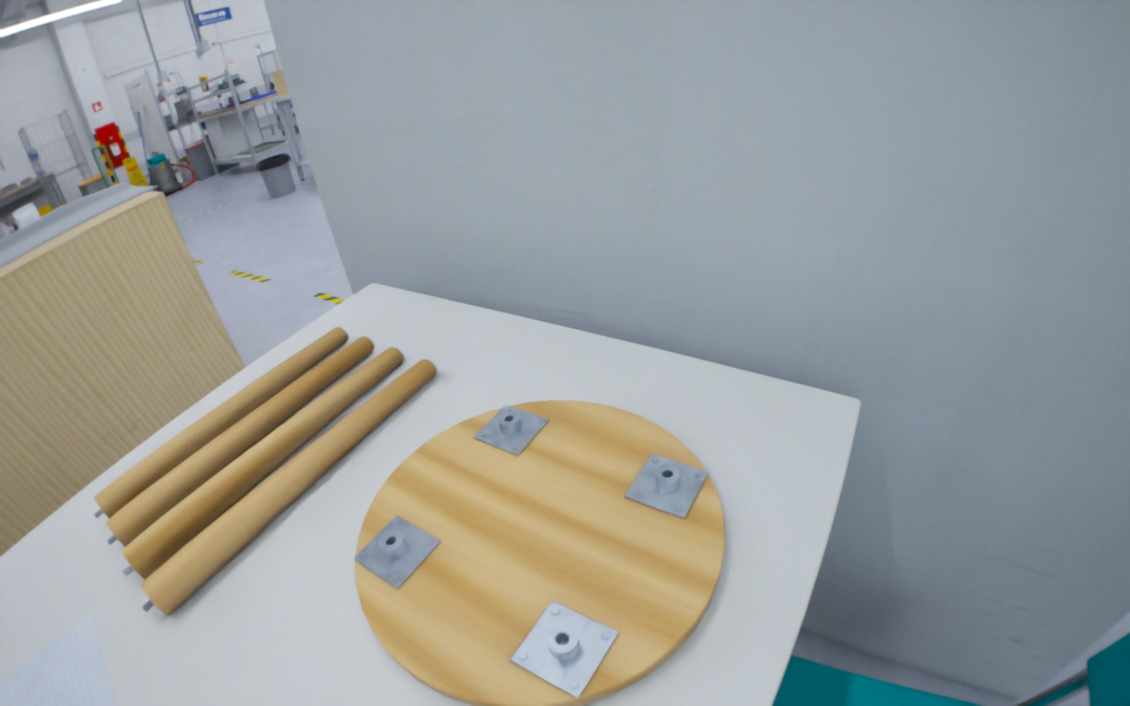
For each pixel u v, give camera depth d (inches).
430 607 15.12
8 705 12.37
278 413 24.10
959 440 23.21
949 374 21.88
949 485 24.83
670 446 19.45
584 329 33.64
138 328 62.62
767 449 19.74
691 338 29.48
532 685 12.85
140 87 242.53
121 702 13.08
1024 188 16.02
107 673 13.92
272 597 16.63
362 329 31.28
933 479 25.25
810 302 24.24
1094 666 12.78
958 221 18.28
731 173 22.89
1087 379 17.80
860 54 17.02
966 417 22.39
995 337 19.68
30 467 52.01
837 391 26.00
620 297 30.62
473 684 13.01
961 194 17.66
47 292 50.93
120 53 297.16
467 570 16.12
